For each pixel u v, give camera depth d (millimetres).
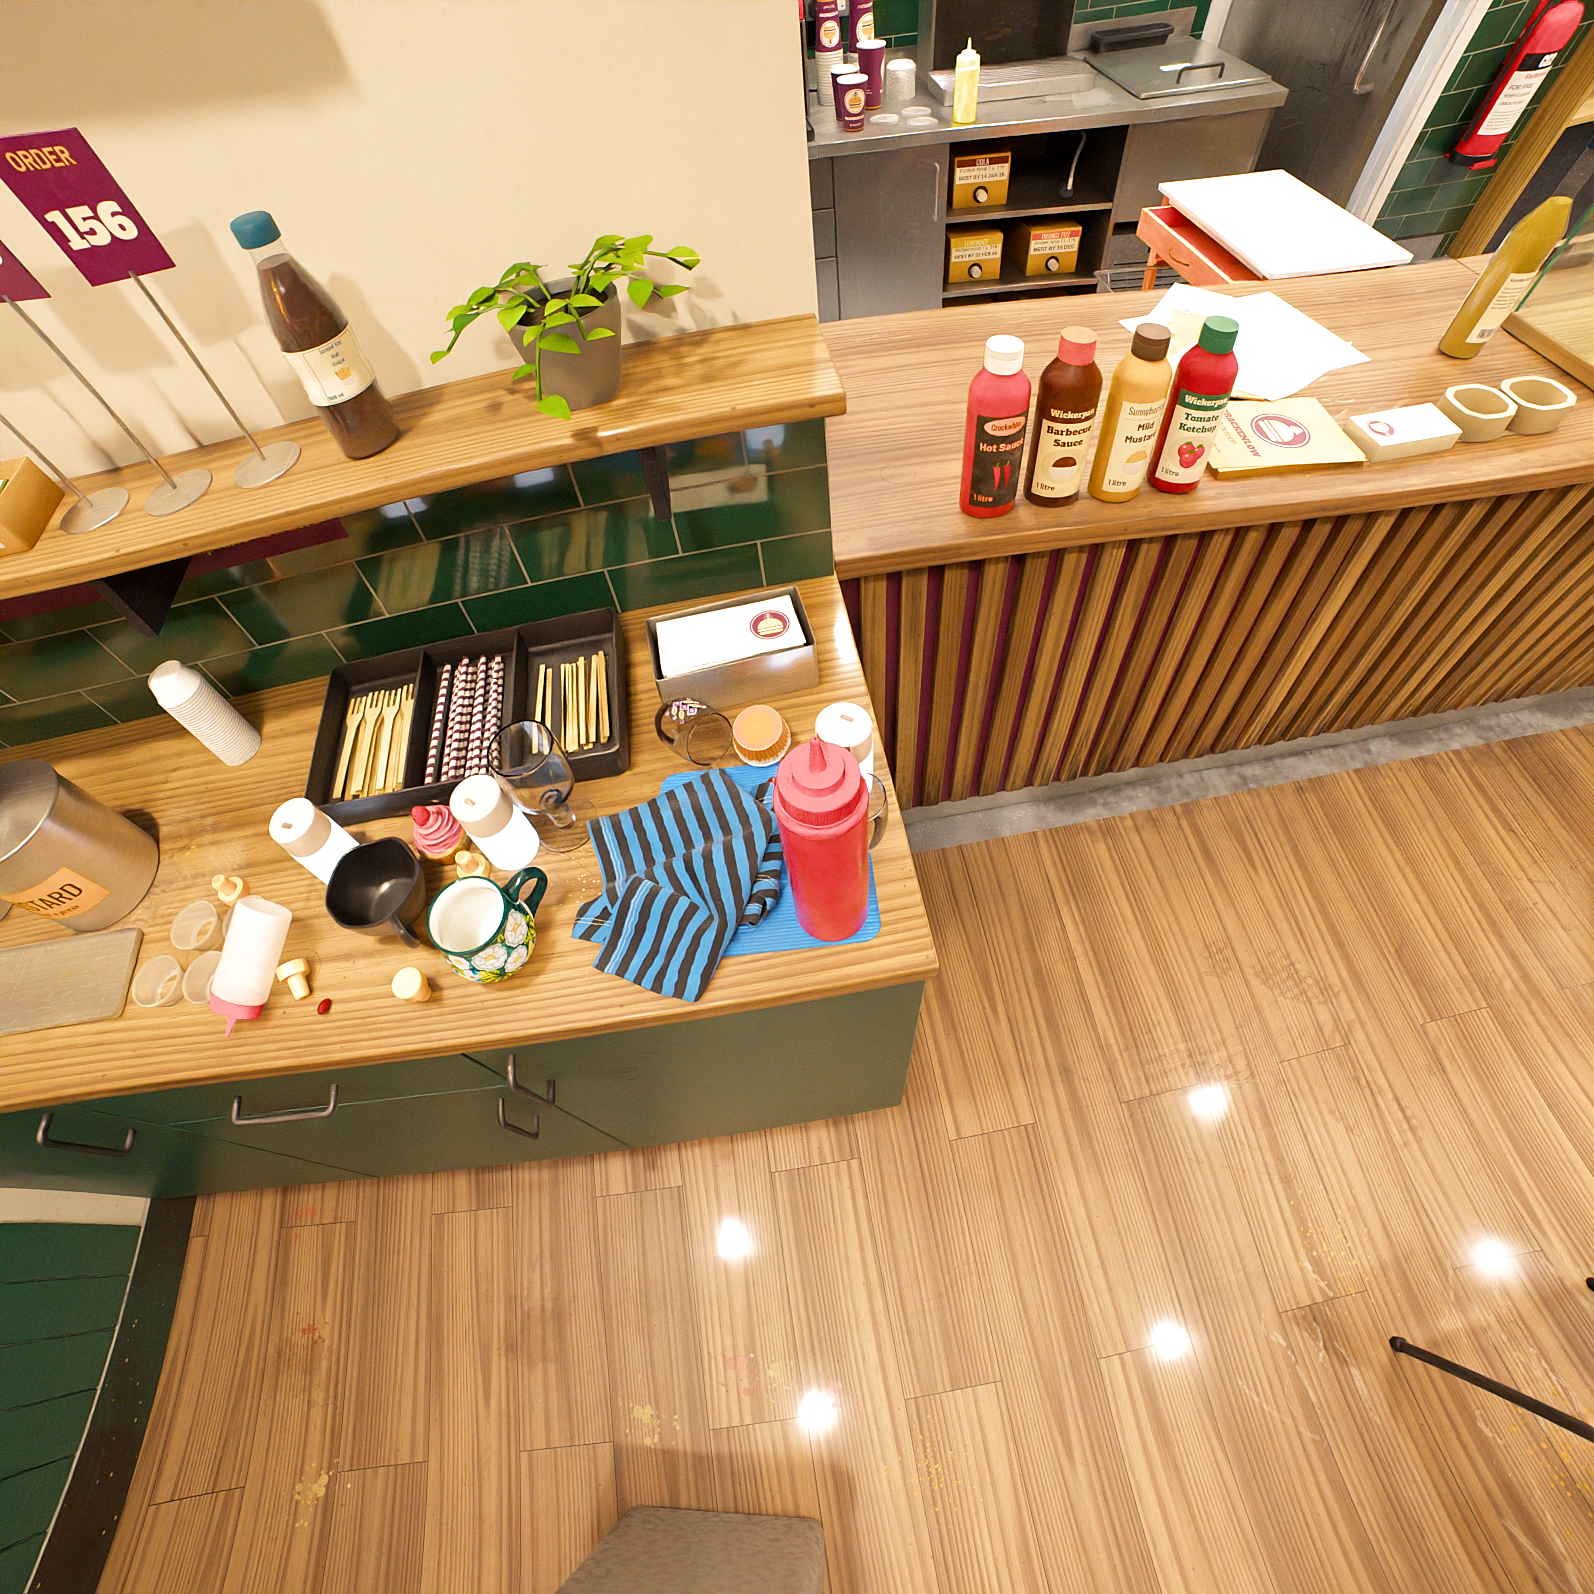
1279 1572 1124
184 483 721
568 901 855
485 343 758
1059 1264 1396
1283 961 1656
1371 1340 1268
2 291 559
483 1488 1266
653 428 690
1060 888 1800
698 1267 1449
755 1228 1481
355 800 890
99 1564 1244
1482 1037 1518
